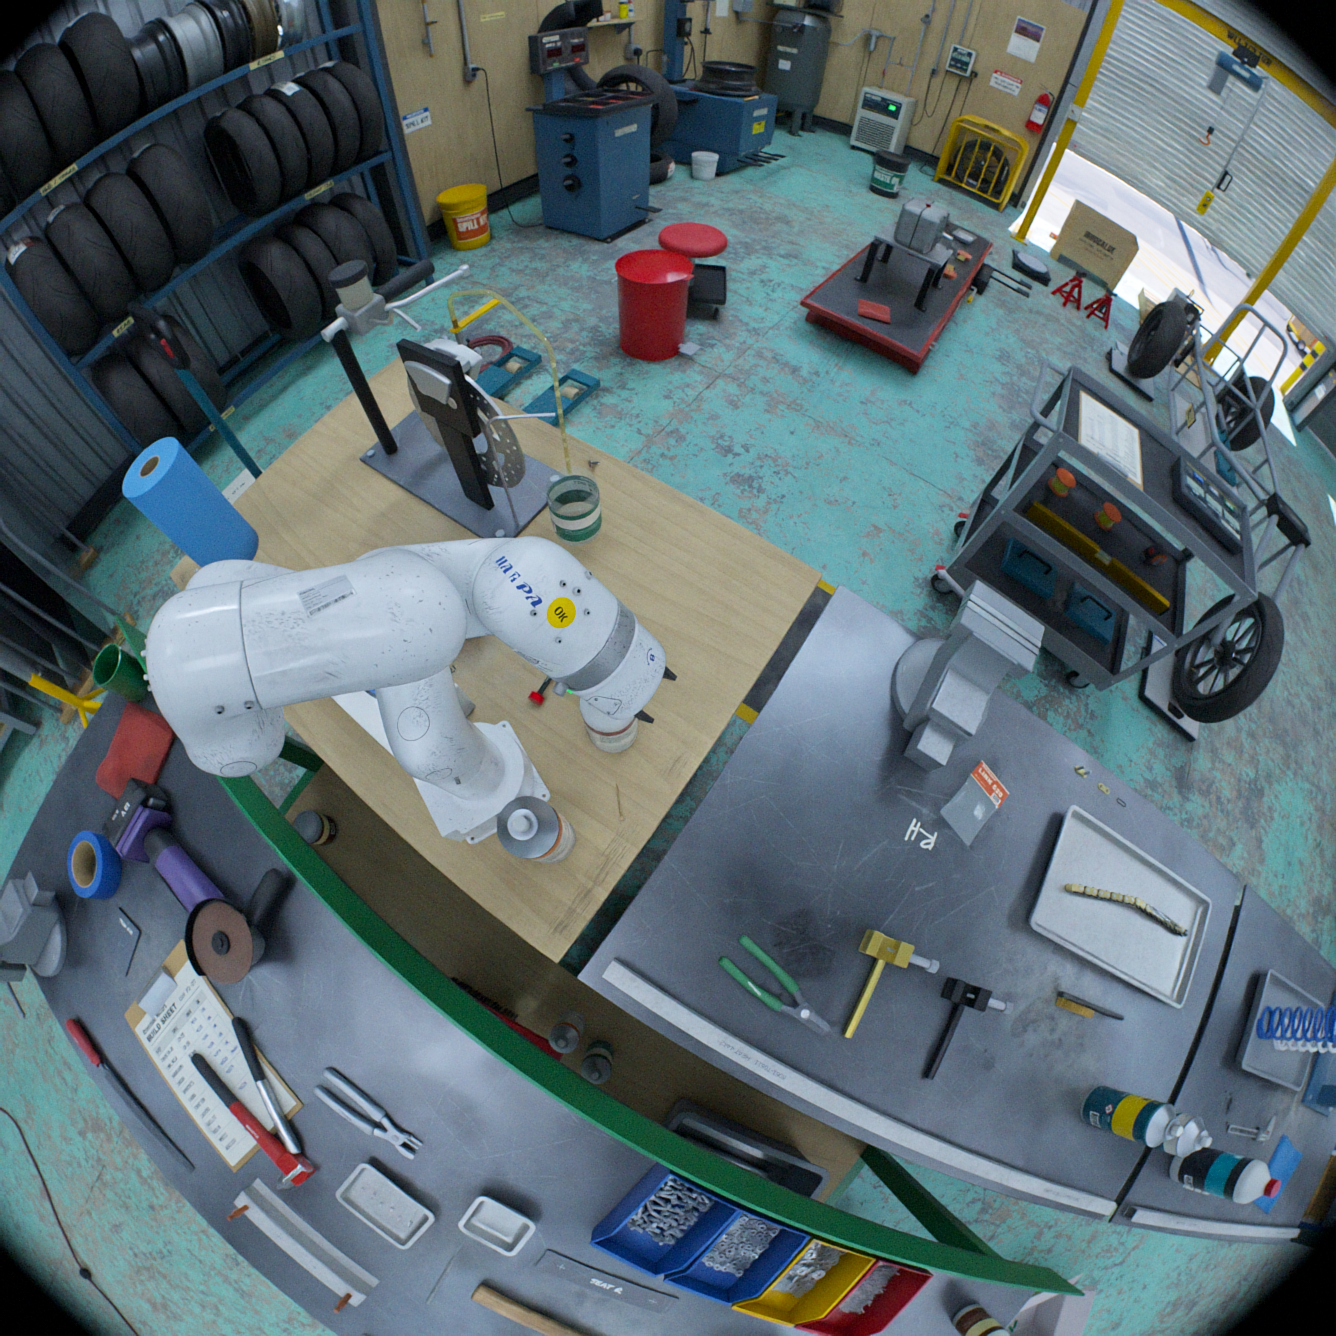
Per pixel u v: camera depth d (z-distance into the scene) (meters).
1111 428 1.188
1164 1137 0.363
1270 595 2.055
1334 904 1.328
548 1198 0.503
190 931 0.546
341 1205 0.462
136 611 1.799
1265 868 1.457
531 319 2.496
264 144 1.267
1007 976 0.628
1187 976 0.583
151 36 0.569
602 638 0.377
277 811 0.693
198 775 0.704
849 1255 0.447
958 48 2.726
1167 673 1.767
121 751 0.697
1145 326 2.497
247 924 0.564
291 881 0.656
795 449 2.164
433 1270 0.432
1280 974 0.564
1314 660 1.899
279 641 0.258
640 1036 1.173
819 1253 0.456
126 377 1.462
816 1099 0.550
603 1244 0.458
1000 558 1.754
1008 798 0.734
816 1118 0.558
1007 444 2.275
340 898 0.606
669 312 2.126
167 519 0.662
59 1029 1.062
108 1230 0.690
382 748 0.741
